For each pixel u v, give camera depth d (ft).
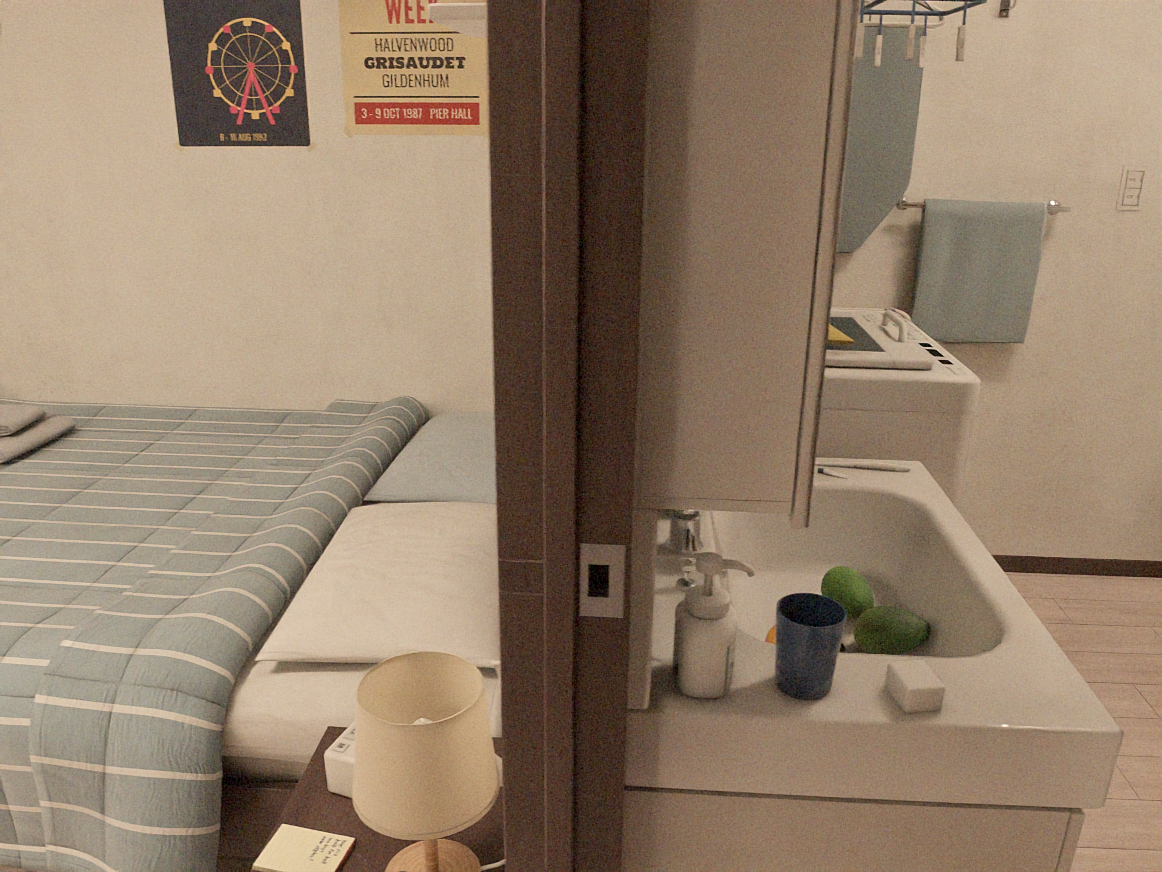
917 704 2.944
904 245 8.467
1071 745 2.888
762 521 4.856
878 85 7.829
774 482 2.669
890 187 8.116
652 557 2.785
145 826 4.633
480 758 3.305
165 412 9.092
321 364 9.328
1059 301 8.517
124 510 6.928
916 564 4.469
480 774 3.311
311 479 7.191
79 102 8.630
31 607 5.531
